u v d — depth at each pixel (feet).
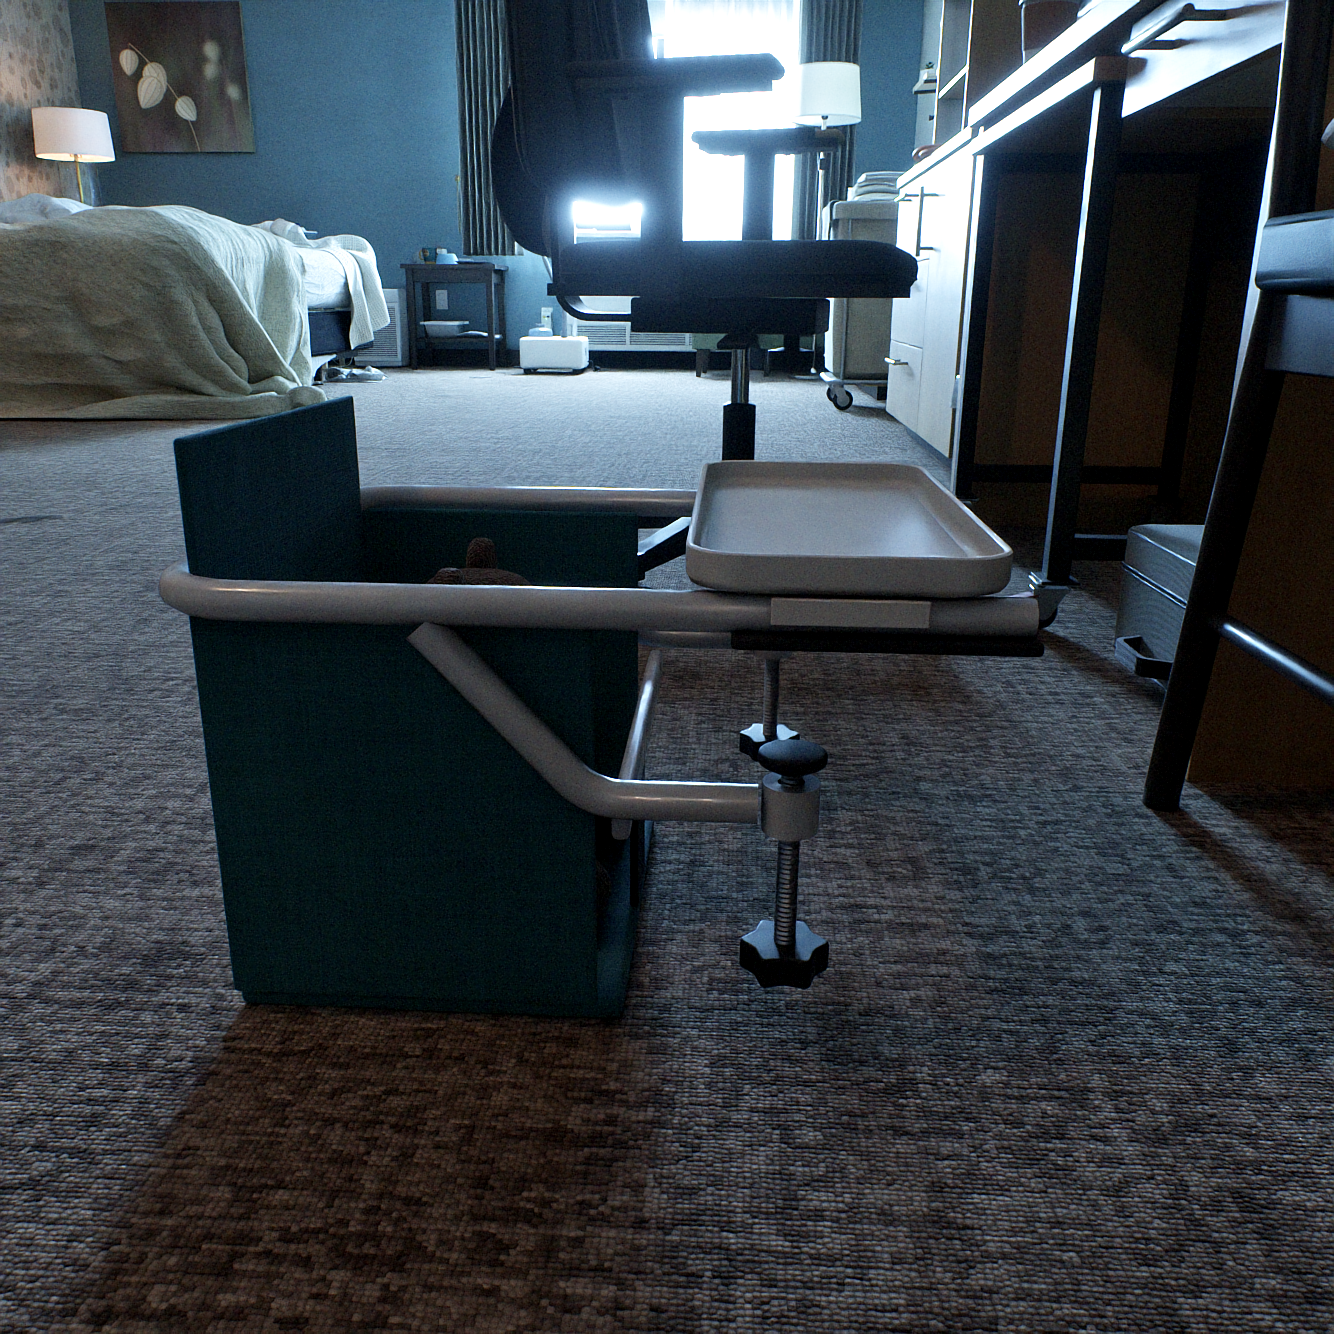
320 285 16.405
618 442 11.560
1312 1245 1.782
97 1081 2.132
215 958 2.530
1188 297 6.705
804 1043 2.256
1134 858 3.014
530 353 21.453
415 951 2.272
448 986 2.292
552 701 2.094
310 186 23.066
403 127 22.627
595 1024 2.310
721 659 4.647
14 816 3.209
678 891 2.830
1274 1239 1.792
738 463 2.997
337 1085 2.126
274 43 22.313
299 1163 1.935
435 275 22.156
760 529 2.414
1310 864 2.989
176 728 3.867
